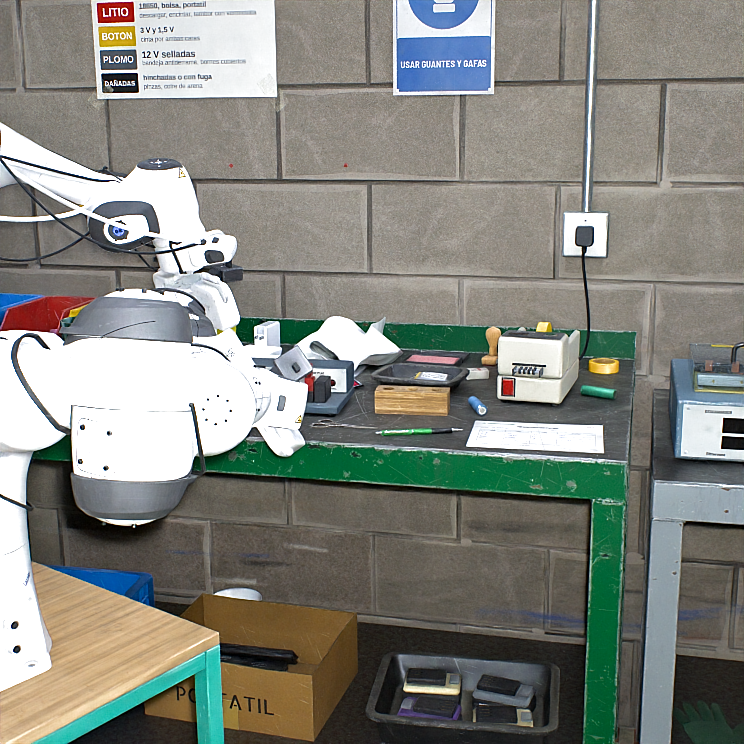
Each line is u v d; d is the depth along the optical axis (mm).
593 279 2300
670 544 1763
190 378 1033
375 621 2599
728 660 2400
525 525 2456
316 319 2452
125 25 2407
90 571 2475
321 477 1771
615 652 1720
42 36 2463
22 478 1281
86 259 2561
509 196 2299
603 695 1742
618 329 2308
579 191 2263
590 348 2321
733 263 2223
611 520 1673
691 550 2378
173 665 1325
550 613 2488
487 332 2261
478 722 2037
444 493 2484
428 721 2042
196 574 2683
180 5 2366
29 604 1289
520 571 2484
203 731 1401
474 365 2266
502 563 2490
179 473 1030
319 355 2201
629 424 1836
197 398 1066
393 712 2197
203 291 1814
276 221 2431
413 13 2257
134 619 1419
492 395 2029
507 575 2494
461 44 2248
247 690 2124
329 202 2394
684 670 2359
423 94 2289
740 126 2161
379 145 2338
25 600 1285
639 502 2383
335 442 1752
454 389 2062
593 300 2307
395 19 2268
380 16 2277
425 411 1900
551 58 2216
